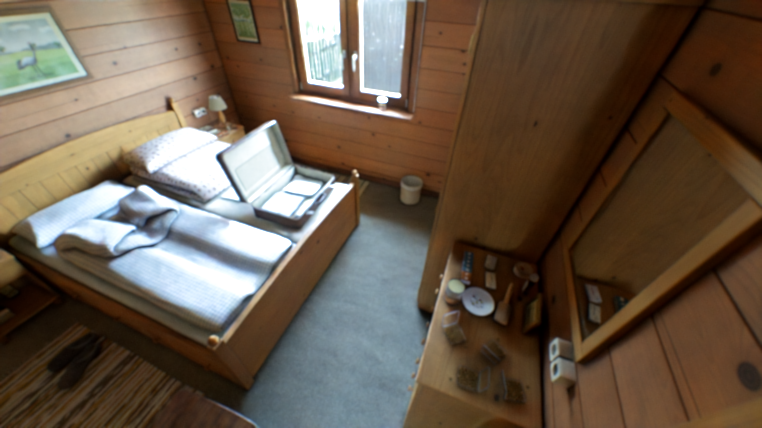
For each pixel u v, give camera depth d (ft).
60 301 7.107
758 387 1.353
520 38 3.133
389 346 6.557
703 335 1.690
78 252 5.896
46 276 6.763
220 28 9.838
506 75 3.399
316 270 7.456
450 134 9.081
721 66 2.144
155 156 7.825
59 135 7.106
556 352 3.095
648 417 1.903
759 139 1.692
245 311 5.141
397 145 10.065
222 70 10.811
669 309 1.983
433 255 5.849
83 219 6.874
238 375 5.316
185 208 7.067
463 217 4.954
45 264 6.367
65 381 5.708
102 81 7.601
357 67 8.966
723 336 1.576
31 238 6.264
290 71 9.788
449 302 4.207
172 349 6.391
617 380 2.285
